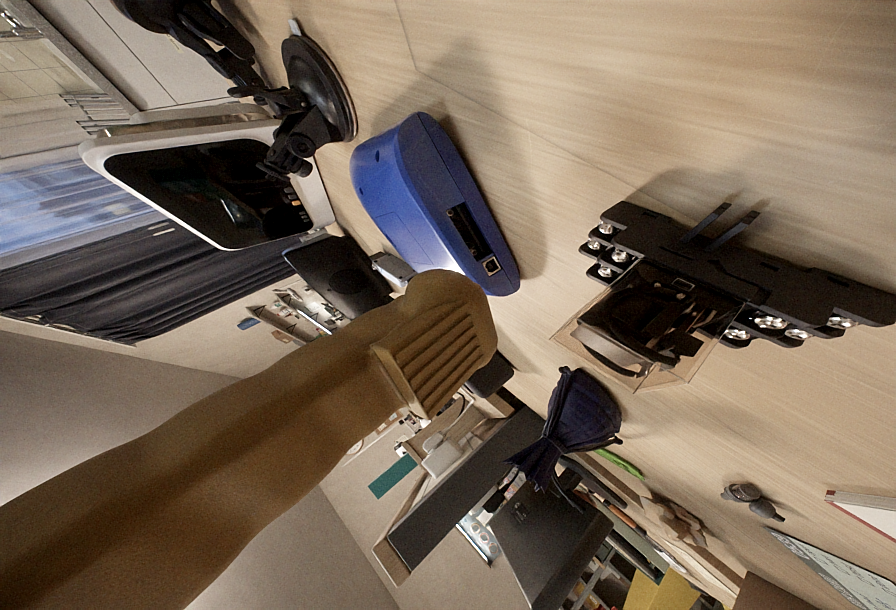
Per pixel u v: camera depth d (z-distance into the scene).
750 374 0.115
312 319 3.736
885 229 0.063
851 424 0.101
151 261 1.911
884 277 0.068
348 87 0.163
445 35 0.100
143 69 1.046
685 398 0.157
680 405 0.165
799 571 0.214
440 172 0.129
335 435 0.057
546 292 0.176
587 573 2.647
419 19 0.103
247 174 0.267
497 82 0.100
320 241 0.407
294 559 2.049
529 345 0.259
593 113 0.086
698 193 0.082
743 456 0.158
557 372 0.260
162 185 0.238
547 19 0.077
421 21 0.103
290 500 0.050
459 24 0.094
